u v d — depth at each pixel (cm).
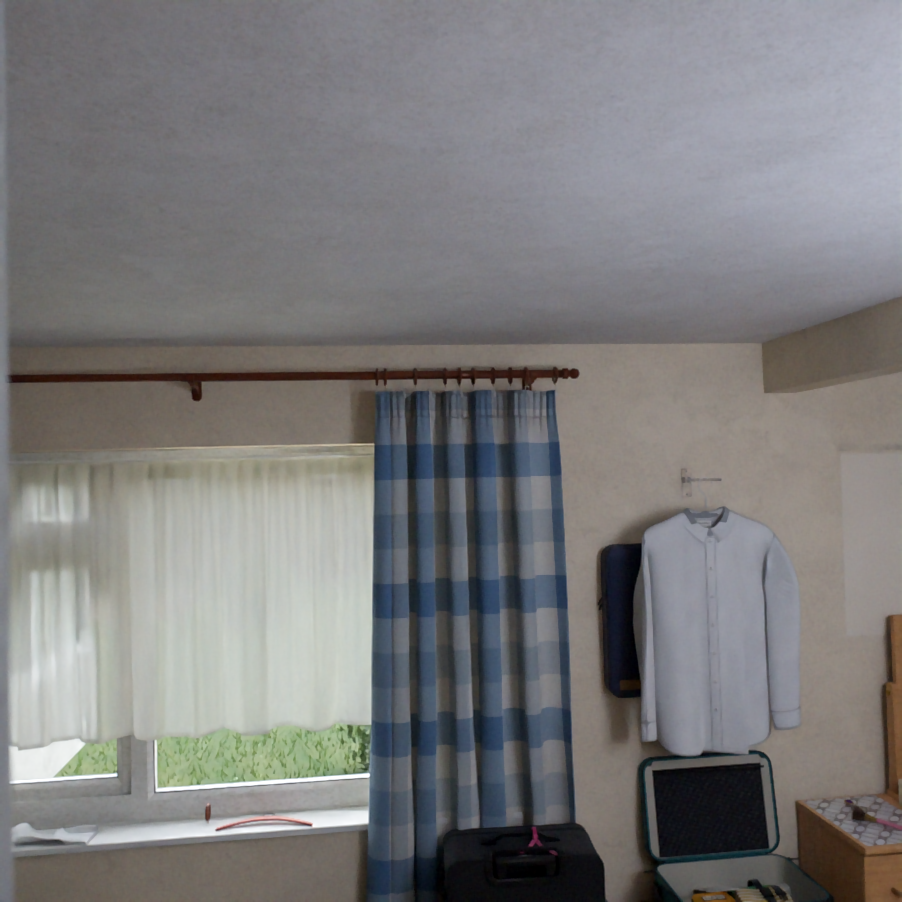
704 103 107.3
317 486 287.2
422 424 275.8
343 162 123.8
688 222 157.6
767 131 116.6
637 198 143.3
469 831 275.8
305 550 286.9
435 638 275.2
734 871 288.1
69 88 98.8
